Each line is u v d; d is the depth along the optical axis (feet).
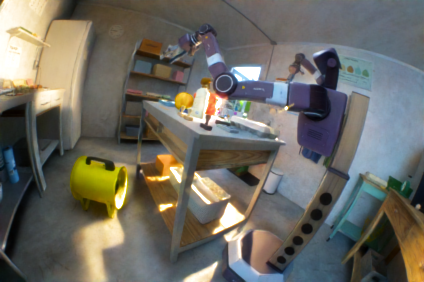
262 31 6.275
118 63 6.465
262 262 2.197
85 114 6.254
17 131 1.699
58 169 3.315
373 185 2.728
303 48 5.848
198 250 3.027
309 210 1.793
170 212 3.242
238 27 6.585
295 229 1.916
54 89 2.752
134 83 7.604
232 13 5.305
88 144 5.950
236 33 7.381
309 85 1.286
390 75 2.600
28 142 1.486
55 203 2.180
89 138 6.599
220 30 7.447
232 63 9.899
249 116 8.751
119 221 2.981
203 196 3.276
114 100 7.201
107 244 2.203
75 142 5.163
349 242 3.612
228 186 6.587
